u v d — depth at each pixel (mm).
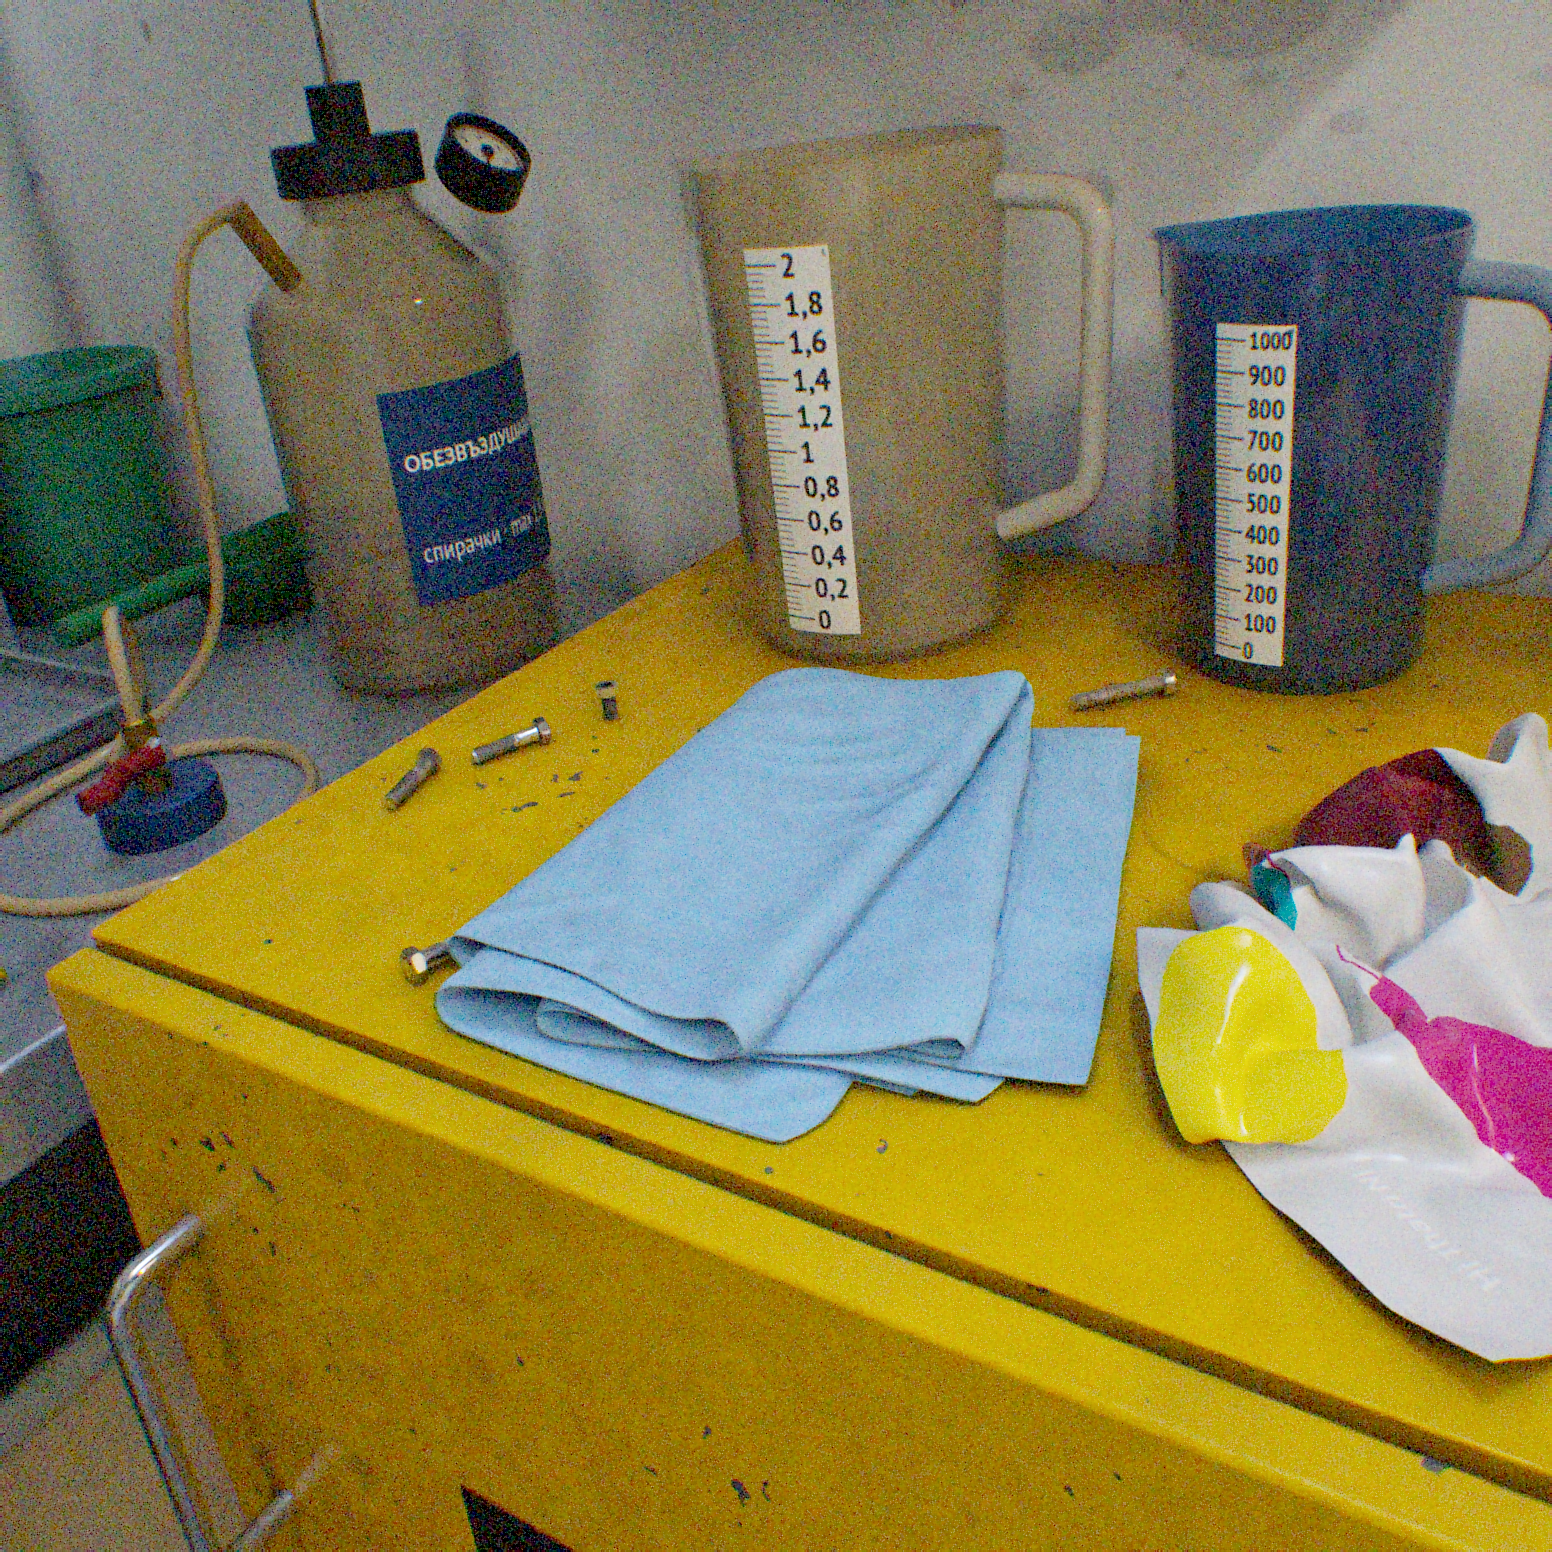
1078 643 607
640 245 781
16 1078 497
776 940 386
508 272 839
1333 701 531
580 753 566
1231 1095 327
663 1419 369
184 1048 435
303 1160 421
